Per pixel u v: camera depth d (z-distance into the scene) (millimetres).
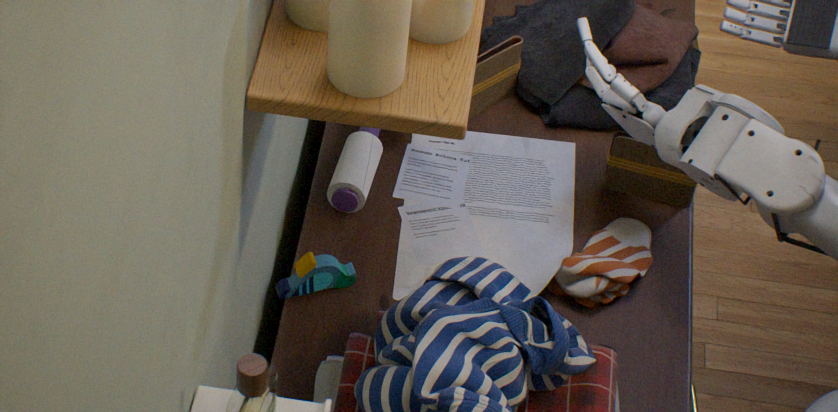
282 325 1972
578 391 1837
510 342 1721
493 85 2224
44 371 952
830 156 3452
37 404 947
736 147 1837
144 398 1291
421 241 2073
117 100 1044
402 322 1828
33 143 858
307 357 1940
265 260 1978
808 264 3239
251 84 1614
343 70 1592
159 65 1163
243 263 1777
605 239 2083
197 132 1363
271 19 1681
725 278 3204
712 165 1858
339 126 2210
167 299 1332
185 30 1244
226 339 1726
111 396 1159
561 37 2248
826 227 1800
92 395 1094
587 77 2240
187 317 1447
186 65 1269
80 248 999
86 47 943
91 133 985
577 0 2302
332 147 2182
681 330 1995
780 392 3019
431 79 1631
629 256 2067
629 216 2121
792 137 3486
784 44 2297
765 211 1839
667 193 2128
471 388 1683
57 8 868
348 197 2064
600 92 2017
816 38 2278
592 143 2210
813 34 2283
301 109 1605
